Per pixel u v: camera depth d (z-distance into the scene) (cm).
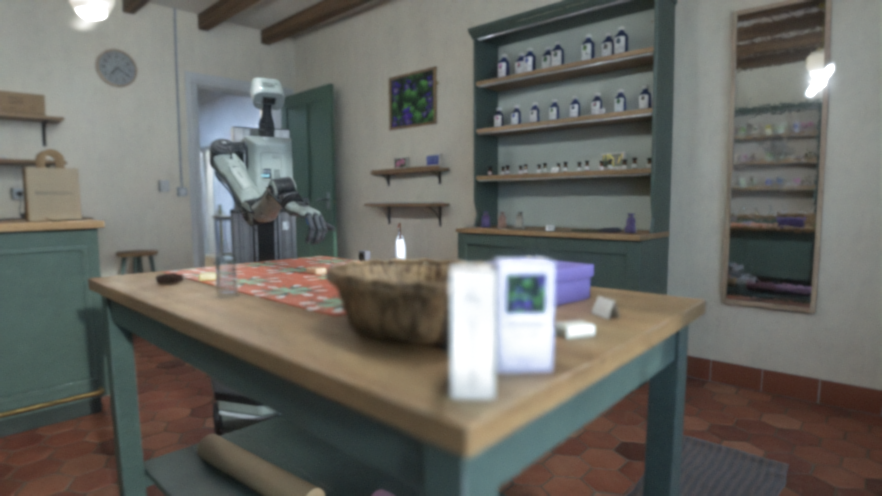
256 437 167.8
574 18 290.6
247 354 75.1
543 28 308.0
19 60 352.2
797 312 241.7
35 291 209.0
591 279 268.6
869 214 219.7
